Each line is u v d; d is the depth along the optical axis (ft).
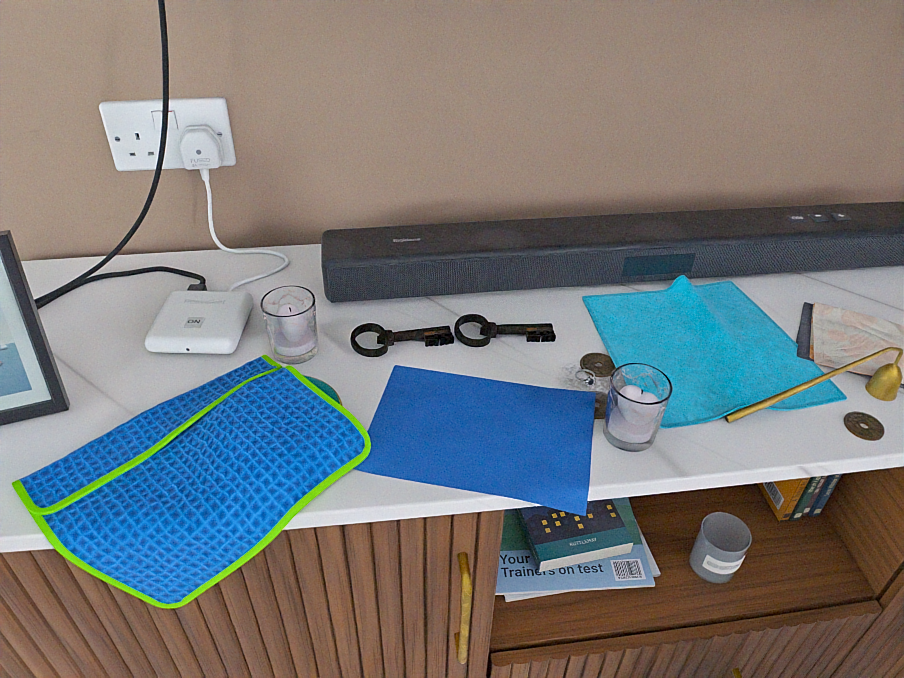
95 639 2.218
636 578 2.945
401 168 2.967
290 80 2.676
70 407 2.229
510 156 2.999
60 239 2.954
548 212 3.197
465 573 2.110
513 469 2.069
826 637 2.952
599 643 2.766
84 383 2.319
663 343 2.542
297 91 2.706
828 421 2.251
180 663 2.373
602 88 2.861
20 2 2.372
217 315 2.499
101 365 2.392
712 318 2.600
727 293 2.803
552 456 2.112
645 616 2.849
